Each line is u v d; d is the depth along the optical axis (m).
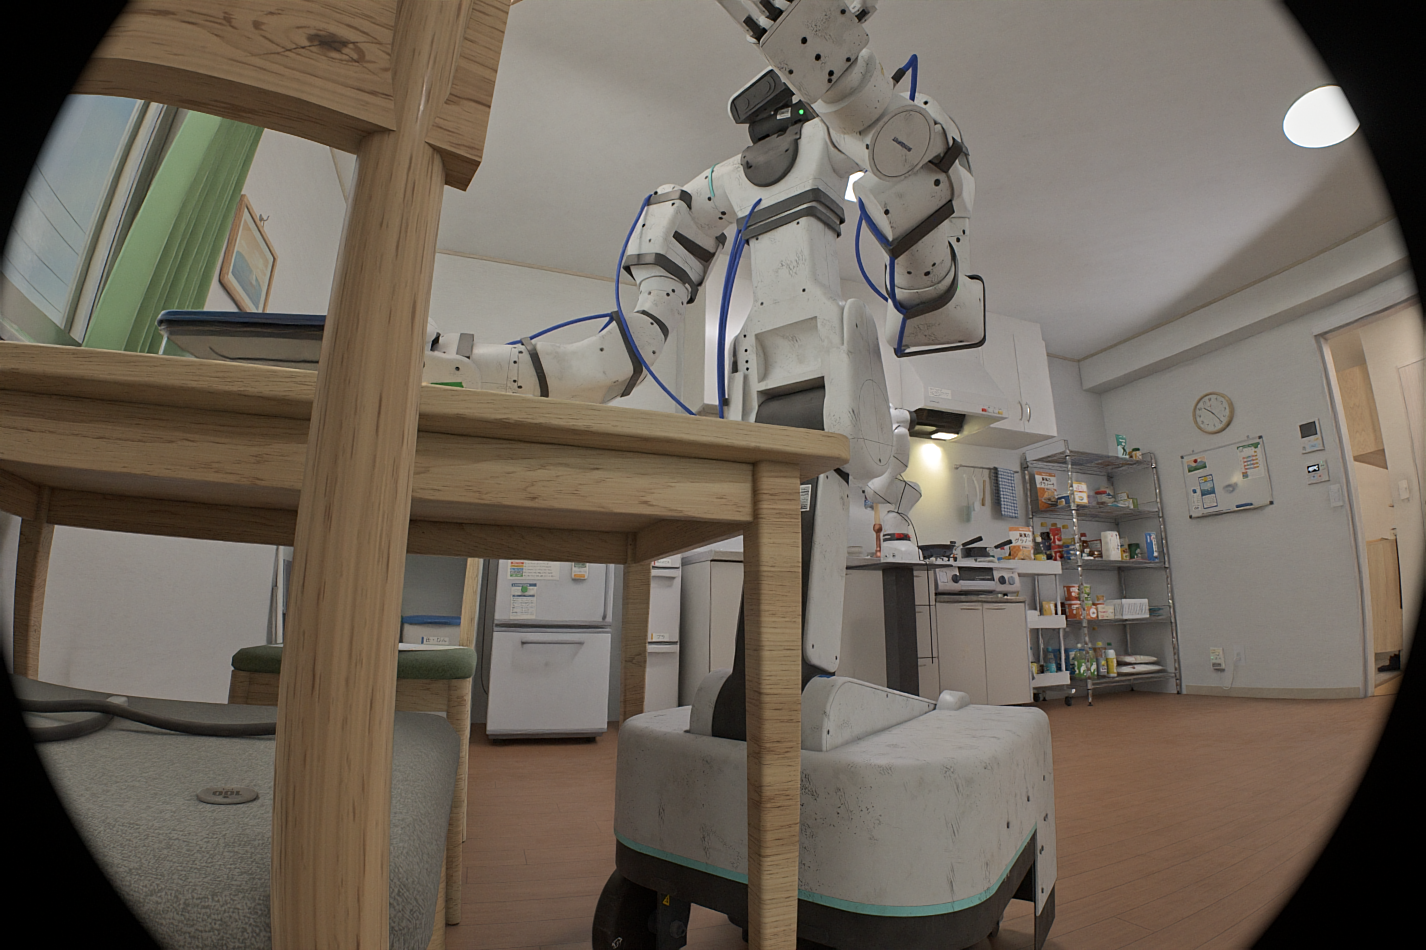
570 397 1.018
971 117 2.383
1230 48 1.892
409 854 0.210
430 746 0.375
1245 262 3.212
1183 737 2.425
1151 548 3.979
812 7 0.501
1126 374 4.272
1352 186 2.436
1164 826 1.388
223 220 1.482
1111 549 3.838
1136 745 2.351
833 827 0.624
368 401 0.169
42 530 0.876
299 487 0.504
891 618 2.746
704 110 2.407
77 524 0.907
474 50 0.195
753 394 0.980
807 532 0.837
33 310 0.963
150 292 1.219
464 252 3.403
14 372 0.398
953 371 3.613
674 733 0.784
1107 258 3.298
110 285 1.134
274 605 2.409
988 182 2.760
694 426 0.573
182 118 1.375
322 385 0.169
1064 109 2.298
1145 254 3.231
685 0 1.931
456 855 0.995
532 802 1.707
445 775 0.346
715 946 0.944
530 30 2.037
